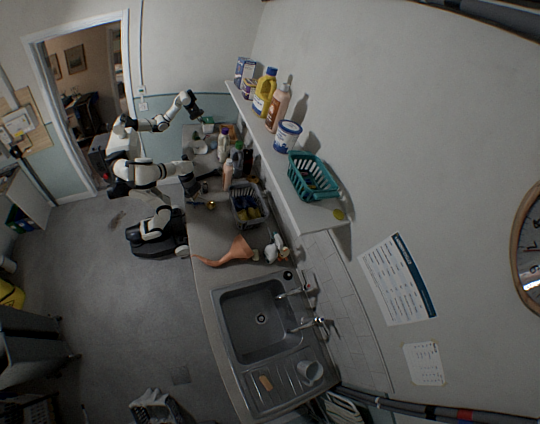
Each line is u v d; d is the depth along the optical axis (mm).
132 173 588
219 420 944
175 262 1712
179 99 1015
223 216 1147
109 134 726
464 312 251
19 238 919
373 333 554
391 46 302
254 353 887
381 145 466
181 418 833
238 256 948
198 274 904
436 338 317
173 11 634
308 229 572
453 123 247
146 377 996
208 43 1004
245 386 640
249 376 680
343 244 698
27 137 596
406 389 363
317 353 812
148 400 735
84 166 1446
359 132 530
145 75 1016
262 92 826
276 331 1041
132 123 852
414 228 411
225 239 1063
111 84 1844
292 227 1057
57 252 1204
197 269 917
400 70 319
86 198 1702
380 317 535
